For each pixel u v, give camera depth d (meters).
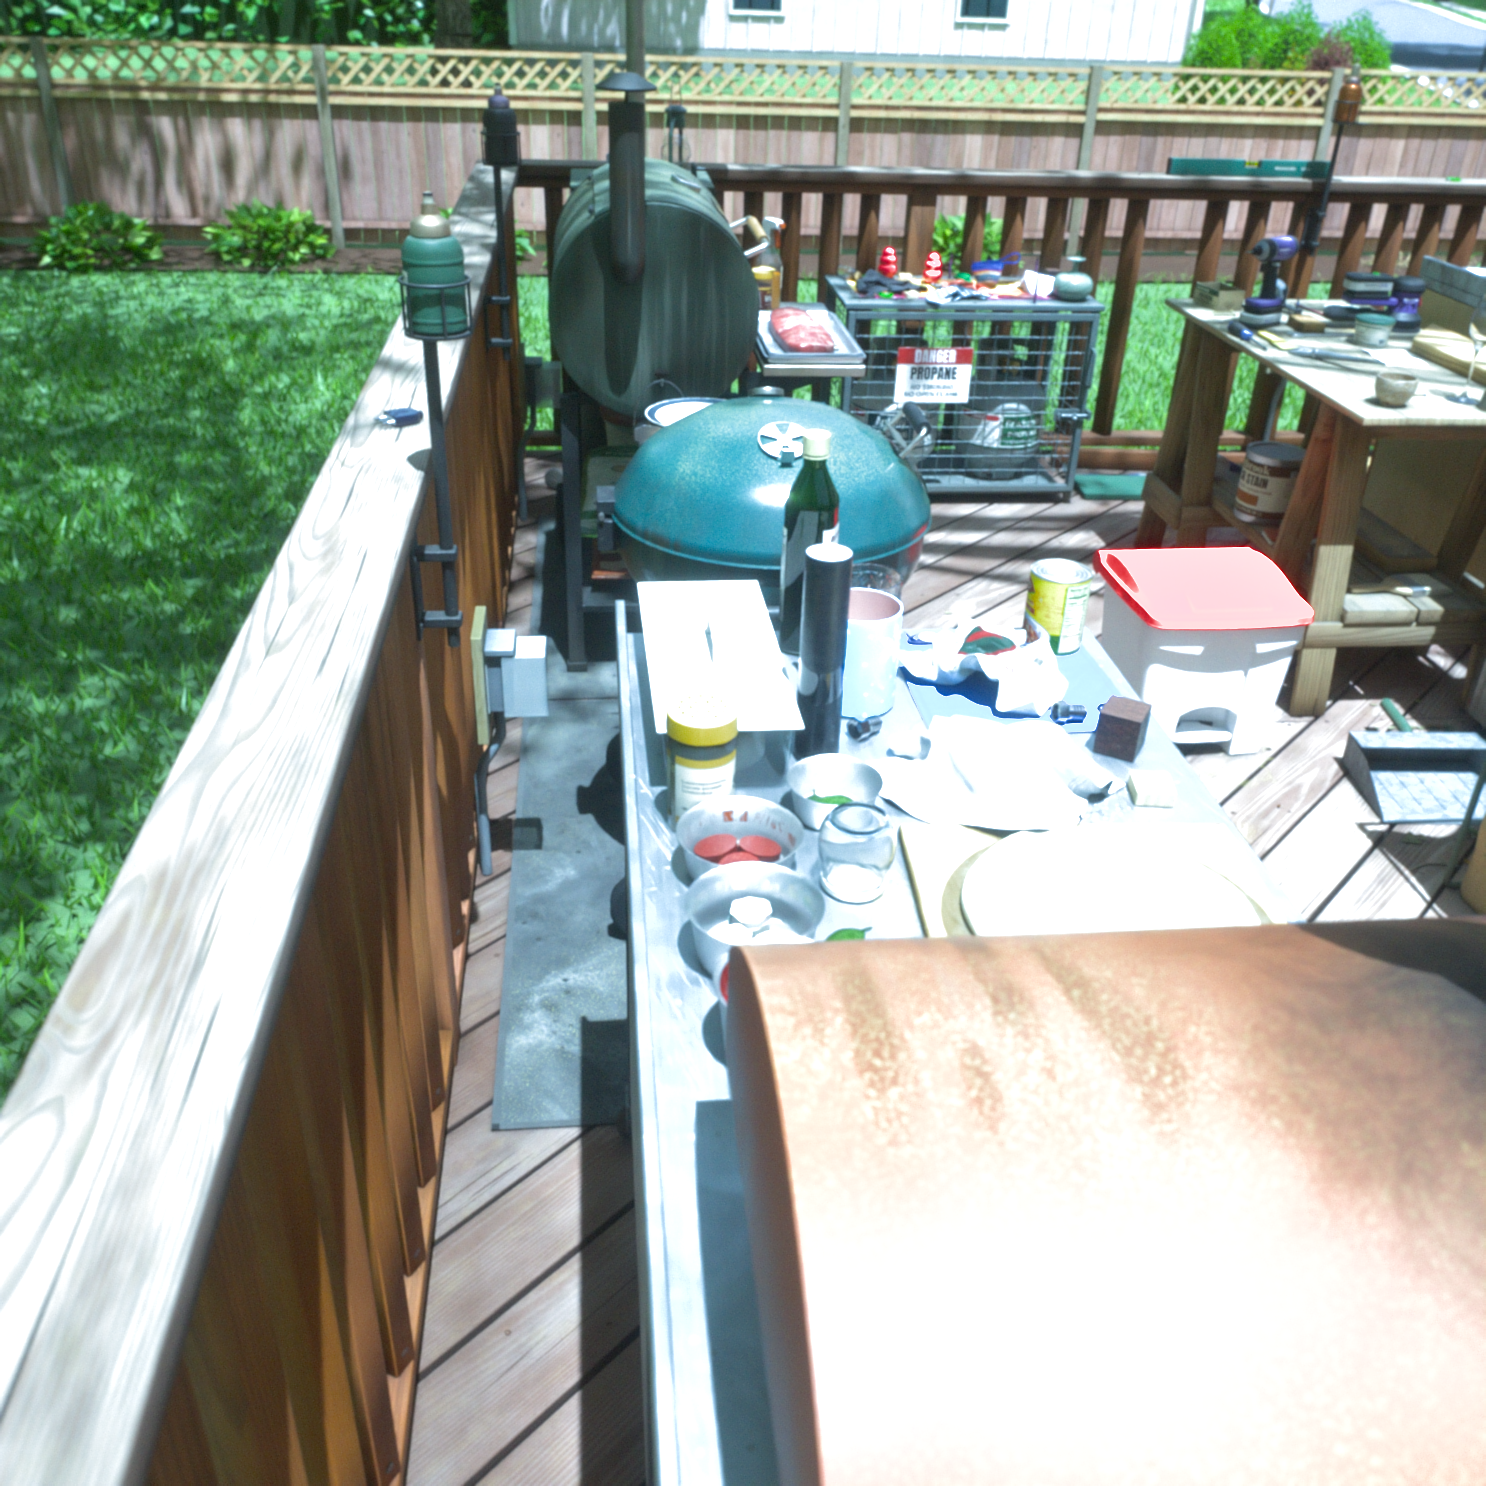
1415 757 3.285
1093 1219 0.603
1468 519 3.531
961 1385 0.557
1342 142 11.885
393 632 1.717
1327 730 3.425
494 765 3.150
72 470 6.548
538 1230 2.012
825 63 11.151
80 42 10.546
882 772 1.455
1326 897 2.808
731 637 1.556
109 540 5.810
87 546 5.606
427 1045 2.031
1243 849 1.356
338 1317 1.428
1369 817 3.076
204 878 1.041
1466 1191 0.623
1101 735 1.500
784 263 4.820
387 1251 1.605
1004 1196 0.608
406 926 1.762
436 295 1.690
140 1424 0.663
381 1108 1.684
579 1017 2.410
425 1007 2.000
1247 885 1.279
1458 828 3.048
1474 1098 0.662
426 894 2.120
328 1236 1.363
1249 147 11.830
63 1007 0.911
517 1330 1.866
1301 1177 0.623
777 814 1.313
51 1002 3.267
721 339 3.129
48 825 3.937
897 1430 0.547
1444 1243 0.606
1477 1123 0.650
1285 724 3.445
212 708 1.270
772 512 2.236
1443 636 3.434
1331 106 11.694
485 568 3.203
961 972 0.751
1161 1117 0.645
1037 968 0.756
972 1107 0.645
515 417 4.487
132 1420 0.661
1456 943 0.795
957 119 11.476
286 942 0.989
